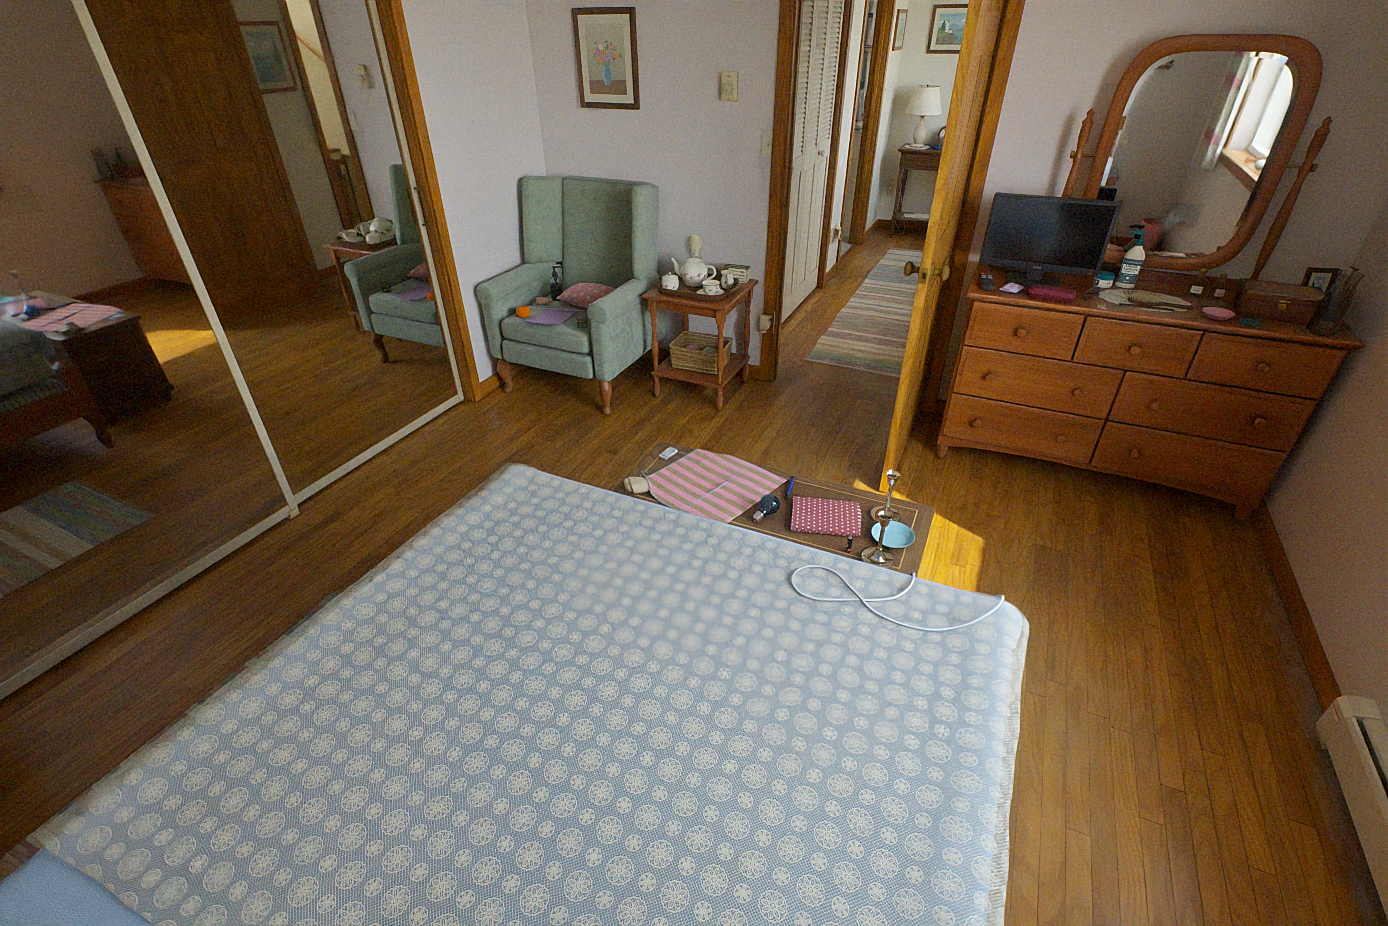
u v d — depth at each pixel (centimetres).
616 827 106.3
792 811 108.1
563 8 323.1
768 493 207.9
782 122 305.8
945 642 137.7
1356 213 240.6
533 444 326.1
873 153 564.0
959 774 113.6
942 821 107.0
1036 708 199.0
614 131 343.8
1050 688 204.9
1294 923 151.4
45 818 174.4
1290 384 236.1
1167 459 266.3
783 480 213.2
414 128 288.2
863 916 95.6
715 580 153.2
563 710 124.4
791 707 124.9
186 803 110.6
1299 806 173.7
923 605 145.6
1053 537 264.1
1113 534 265.2
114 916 96.7
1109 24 243.0
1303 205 245.6
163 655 219.2
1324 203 242.9
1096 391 264.6
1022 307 261.1
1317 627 212.0
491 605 146.9
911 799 110.1
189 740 118.7
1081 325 255.3
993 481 296.2
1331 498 222.5
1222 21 230.4
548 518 172.9
